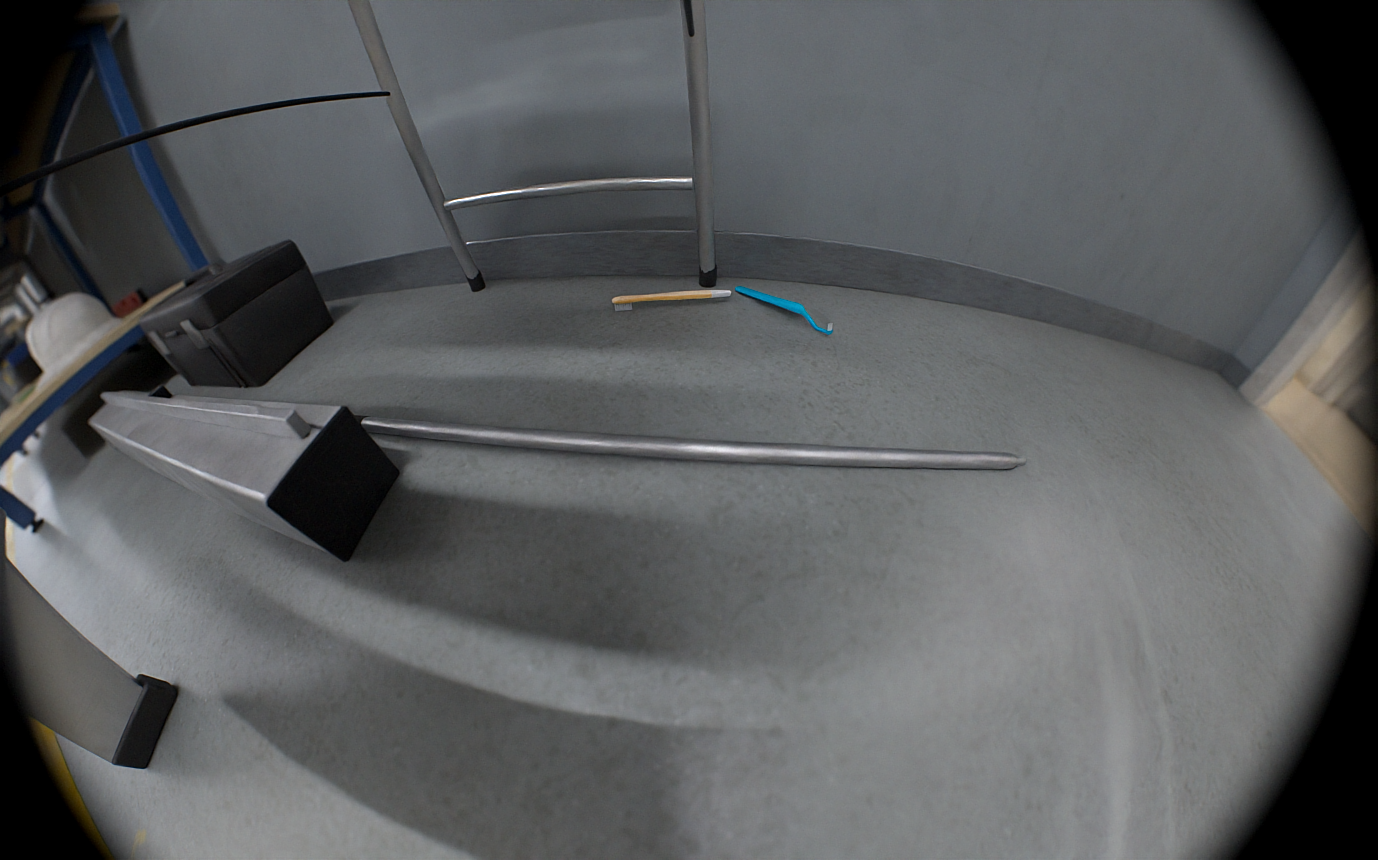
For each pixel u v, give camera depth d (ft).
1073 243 1.238
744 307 1.504
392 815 0.314
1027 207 1.200
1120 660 0.393
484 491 0.827
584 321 1.432
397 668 0.506
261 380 1.202
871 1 0.782
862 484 0.827
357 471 0.698
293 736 0.358
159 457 0.526
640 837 0.347
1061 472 0.800
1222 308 1.043
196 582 0.520
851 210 1.435
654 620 0.615
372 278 1.835
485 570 0.677
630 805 0.383
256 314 1.122
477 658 0.544
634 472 0.873
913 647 0.537
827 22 0.880
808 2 0.836
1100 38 0.531
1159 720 0.265
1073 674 0.414
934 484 0.812
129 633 0.339
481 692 0.500
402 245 1.700
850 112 1.125
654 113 1.230
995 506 0.745
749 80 1.097
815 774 0.404
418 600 0.614
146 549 0.534
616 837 0.345
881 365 1.198
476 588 0.647
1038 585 0.574
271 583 0.578
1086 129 0.835
